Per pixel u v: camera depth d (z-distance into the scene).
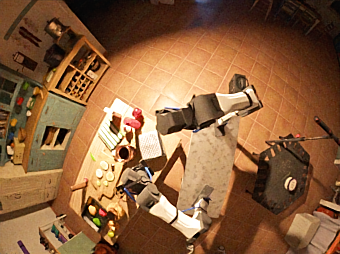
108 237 0.739
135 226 1.526
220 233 1.385
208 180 0.774
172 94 1.776
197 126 0.327
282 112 1.559
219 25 1.919
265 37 1.791
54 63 1.022
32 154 1.072
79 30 1.248
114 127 0.858
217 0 2.086
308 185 1.288
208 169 0.786
